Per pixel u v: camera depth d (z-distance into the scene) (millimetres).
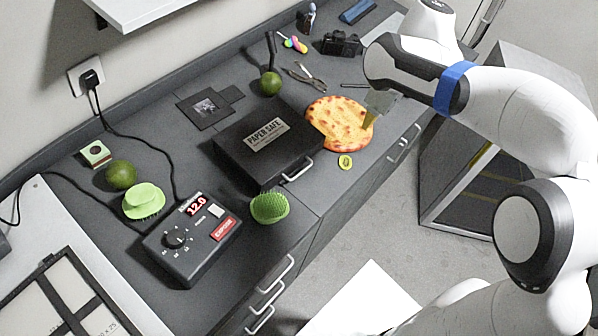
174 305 818
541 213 352
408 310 1004
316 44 1375
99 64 895
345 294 1005
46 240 825
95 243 866
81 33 810
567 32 1689
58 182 935
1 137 786
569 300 380
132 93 1054
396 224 1988
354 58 1362
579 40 1662
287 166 983
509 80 471
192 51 1135
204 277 860
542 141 410
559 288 385
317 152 1092
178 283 845
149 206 893
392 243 1924
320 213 993
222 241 844
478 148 1549
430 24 682
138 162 1001
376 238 1926
